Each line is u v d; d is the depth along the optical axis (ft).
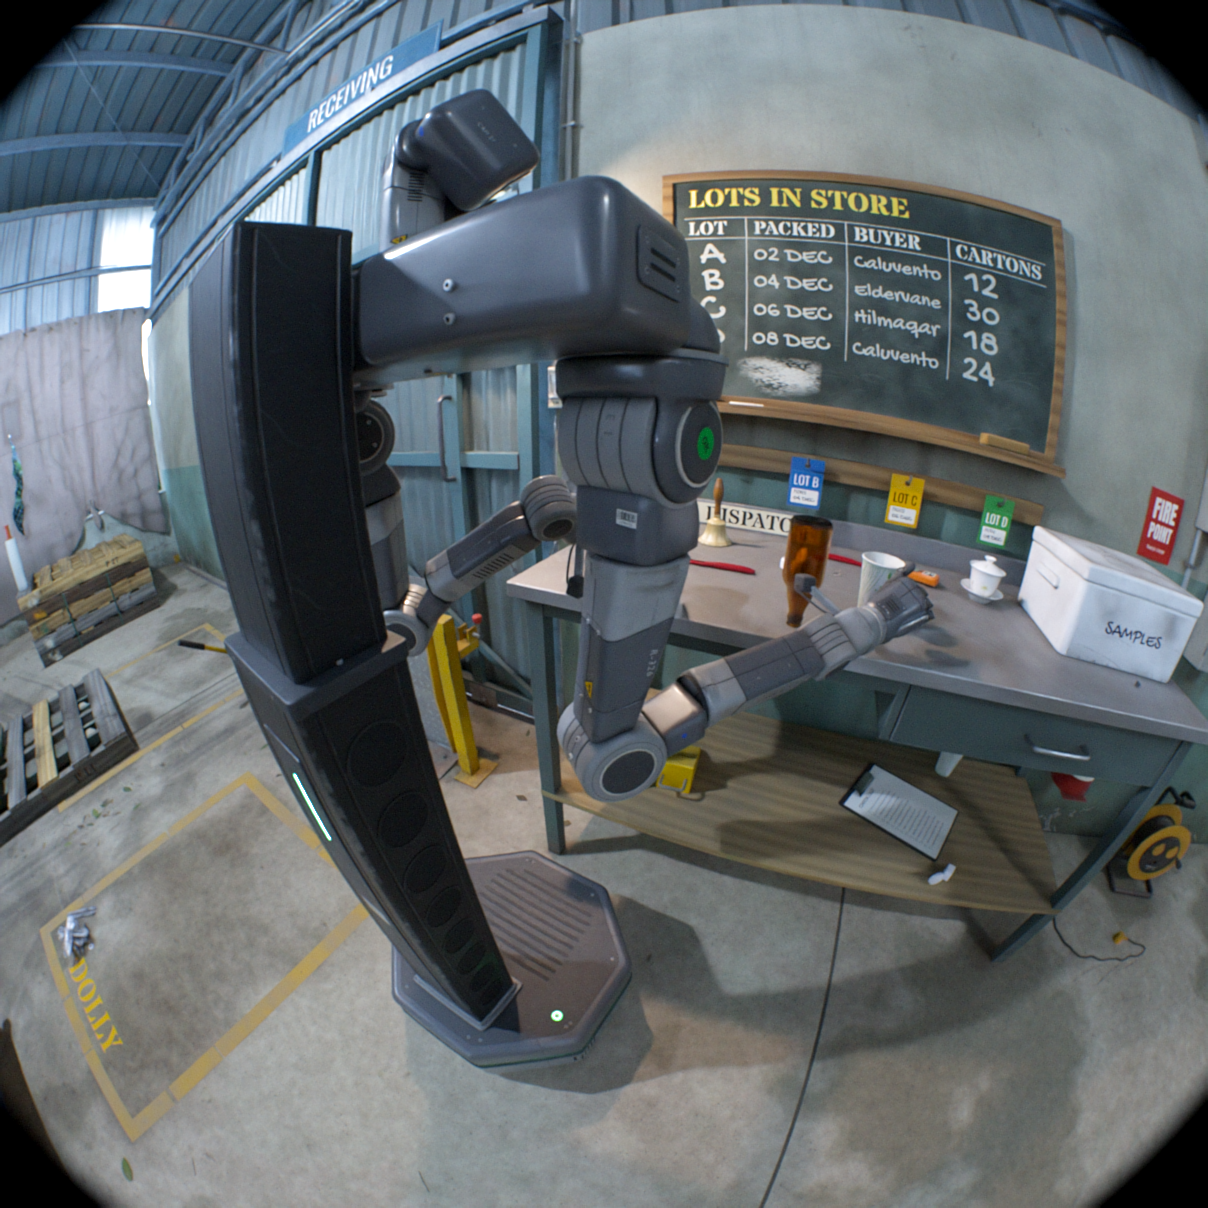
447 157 0.809
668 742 1.472
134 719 5.031
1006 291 2.136
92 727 4.391
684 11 2.069
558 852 4.076
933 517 3.246
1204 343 1.120
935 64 1.305
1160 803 2.267
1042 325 2.088
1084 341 1.957
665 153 2.845
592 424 0.999
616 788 1.399
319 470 0.864
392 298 0.696
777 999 2.637
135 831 3.288
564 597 2.701
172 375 8.557
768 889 3.652
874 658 2.027
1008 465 2.753
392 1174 1.217
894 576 2.017
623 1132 1.737
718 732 4.416
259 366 0.668
